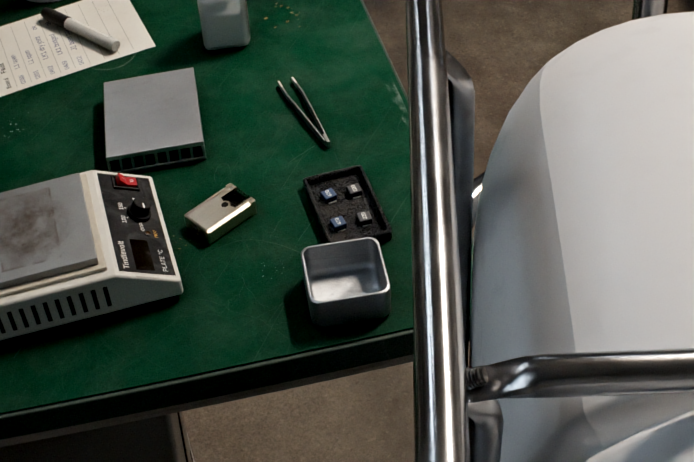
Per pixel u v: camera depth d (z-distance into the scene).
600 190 0.563
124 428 1.332
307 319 1.011
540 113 0.635
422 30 0.570
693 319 0.483
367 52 1.292
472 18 2.672
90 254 0.996
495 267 0.624
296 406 1.894
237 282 1.048
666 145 0.561
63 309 1.000
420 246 0.465
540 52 2.562
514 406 0.545
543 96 0.645
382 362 1.052
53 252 1.000
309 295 0.984
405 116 1.206
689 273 0.501
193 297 1.038
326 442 1.838
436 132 0.513
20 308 0.984
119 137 1.171
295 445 1.837
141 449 1.309
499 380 0.449
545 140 0.617
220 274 1.057
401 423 1.857
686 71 0.598
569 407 0.497
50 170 1.178
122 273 0.998
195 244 1.087
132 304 1.021
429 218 0.473
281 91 1.249
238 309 1.024
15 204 1.049
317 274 1.045
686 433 0.445
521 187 0.617
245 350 0.990
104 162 1.182
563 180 0.587
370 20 1.342
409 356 1.055
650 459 0.447
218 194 1.111
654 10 0.739
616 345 0.495
